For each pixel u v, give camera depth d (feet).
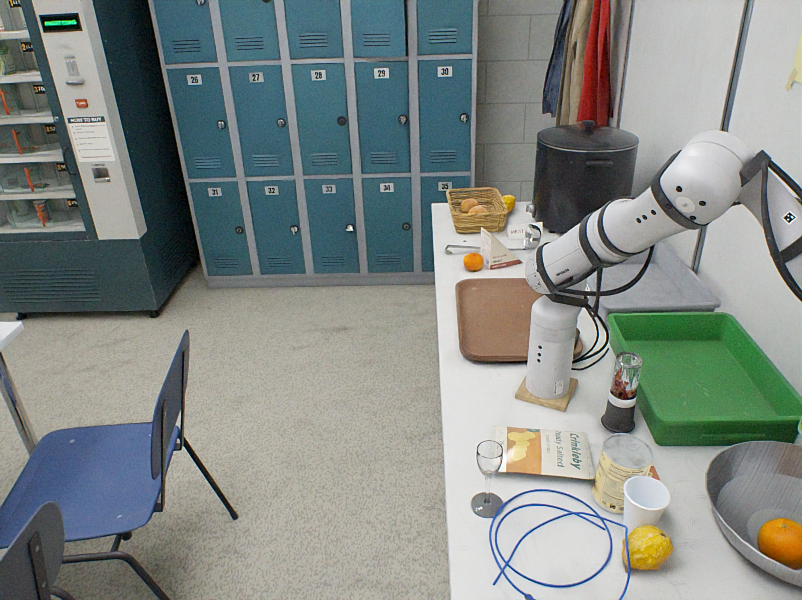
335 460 7.340
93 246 9.716
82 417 8.178
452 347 4.905
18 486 5.095
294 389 8.606
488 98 11.043
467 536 3.278
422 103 9.664
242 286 11.382
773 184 2.506
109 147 8.933
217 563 6.090
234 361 9.265
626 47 7.821
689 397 4.232
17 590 3.329
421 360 9.146
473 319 5.188
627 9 7.776
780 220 2.517
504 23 10.432
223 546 6.272
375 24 9.033
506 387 4.422
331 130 9.895
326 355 9.338
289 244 10.882
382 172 10.219
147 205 9.941
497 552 3.181
